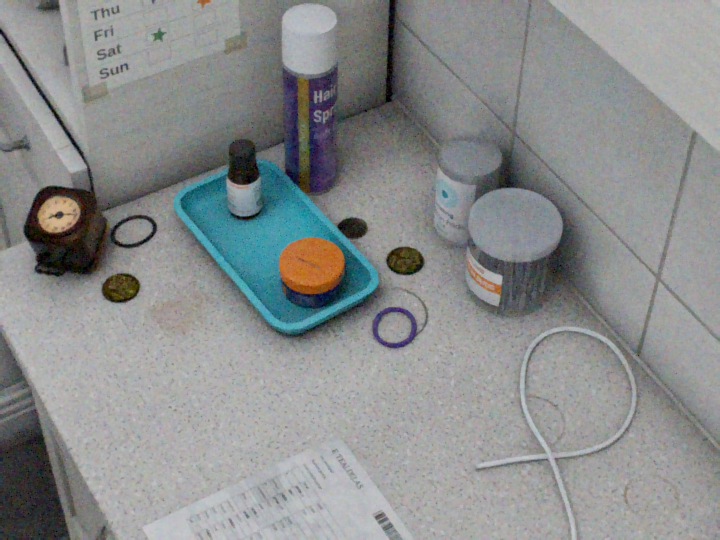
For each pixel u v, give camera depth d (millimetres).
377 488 1070
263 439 1101
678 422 1120
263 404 1126
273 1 1230
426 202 1296
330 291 1182
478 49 1215
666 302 1097
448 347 1172
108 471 1076
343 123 1372
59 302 1199
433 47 1288
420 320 1193
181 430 1106
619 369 1159
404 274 1229
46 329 1177
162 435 1102
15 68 1338
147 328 1180
